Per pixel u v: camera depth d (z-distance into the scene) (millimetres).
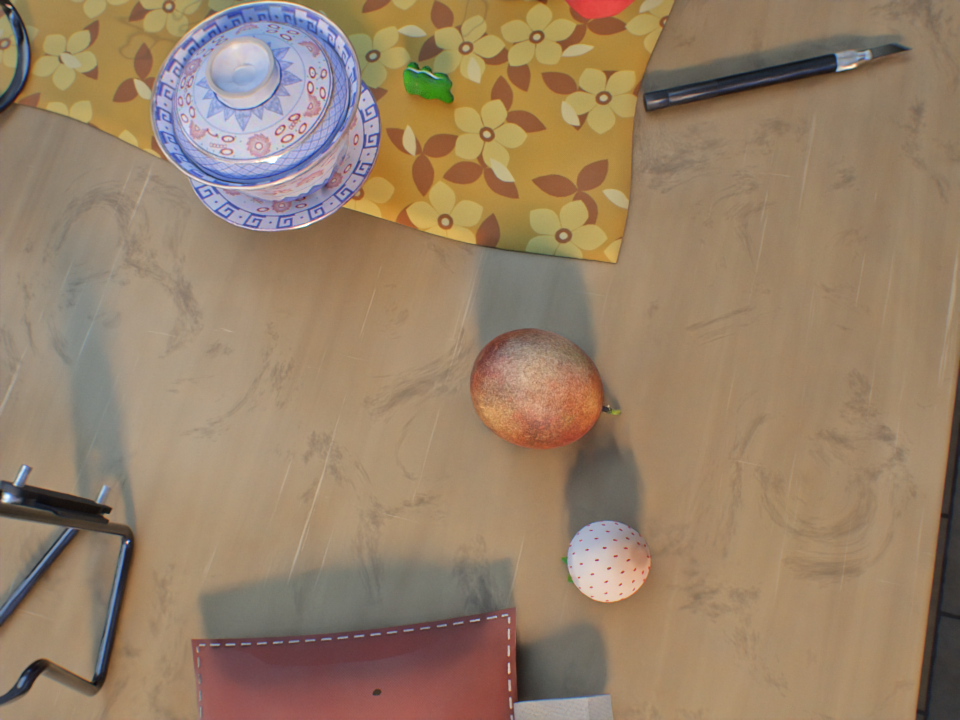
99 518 407
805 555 406
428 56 508
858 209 453
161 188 502
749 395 431
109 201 504
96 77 528
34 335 484
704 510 417
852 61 469
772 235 454
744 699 391
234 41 412
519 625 411
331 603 424
